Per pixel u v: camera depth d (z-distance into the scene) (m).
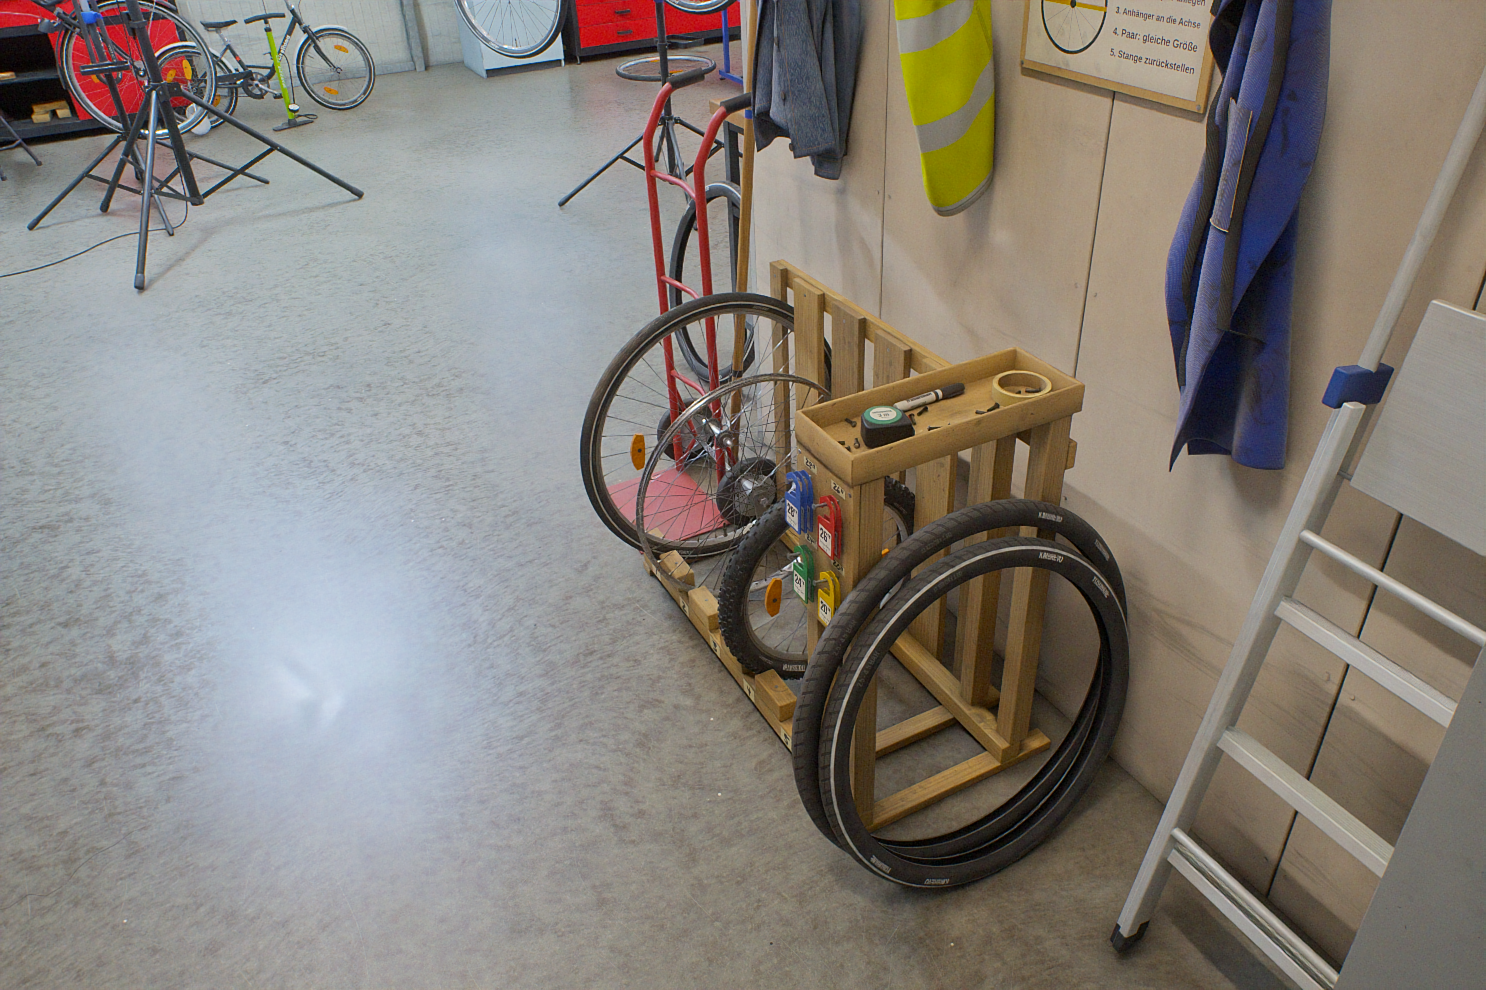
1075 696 2.236
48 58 6.978
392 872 2.027
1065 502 2.081
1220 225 1.397
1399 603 1.495
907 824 2.070
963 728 2.273
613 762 2.234
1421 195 1.305
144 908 1.983
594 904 1.950
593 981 1.824
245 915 1.961
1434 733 1.505
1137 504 1.904
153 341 4.120
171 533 3.014
